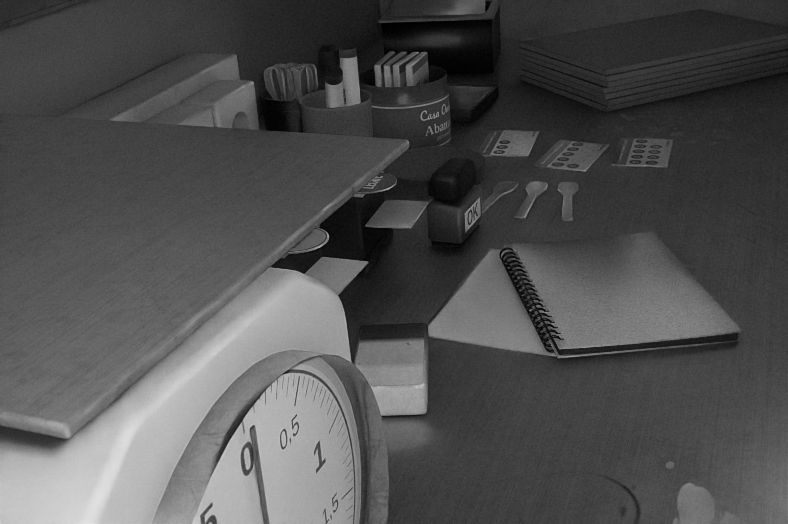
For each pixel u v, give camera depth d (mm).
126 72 1034
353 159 369
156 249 307
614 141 1114
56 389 236
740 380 667
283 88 1115
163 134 413
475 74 1408
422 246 895
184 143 400
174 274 290
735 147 1071
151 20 1068
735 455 595
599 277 798
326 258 784
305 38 1420
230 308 344
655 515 552
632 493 570
